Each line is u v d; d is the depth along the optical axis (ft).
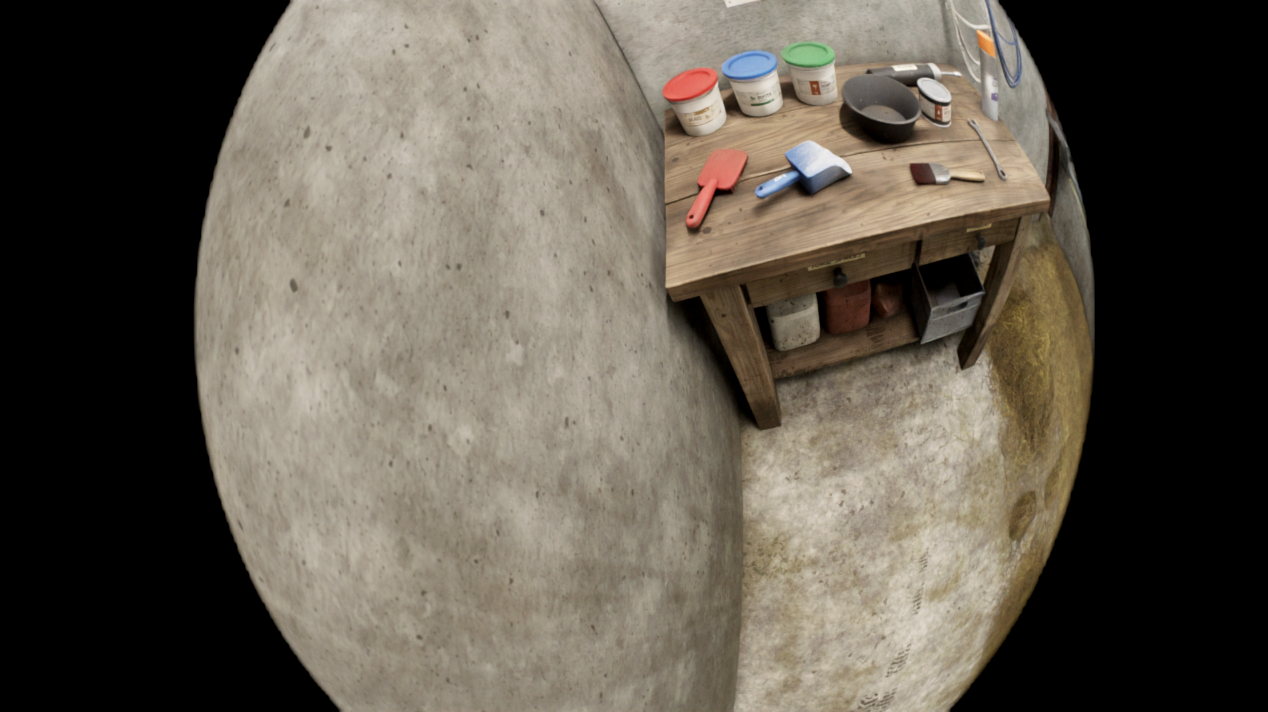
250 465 0.242
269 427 0.331
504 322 1.124
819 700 2.256
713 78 2.486
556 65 1.675
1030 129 1.691
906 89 1.809
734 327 2.739
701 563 2.398
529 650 0.831
